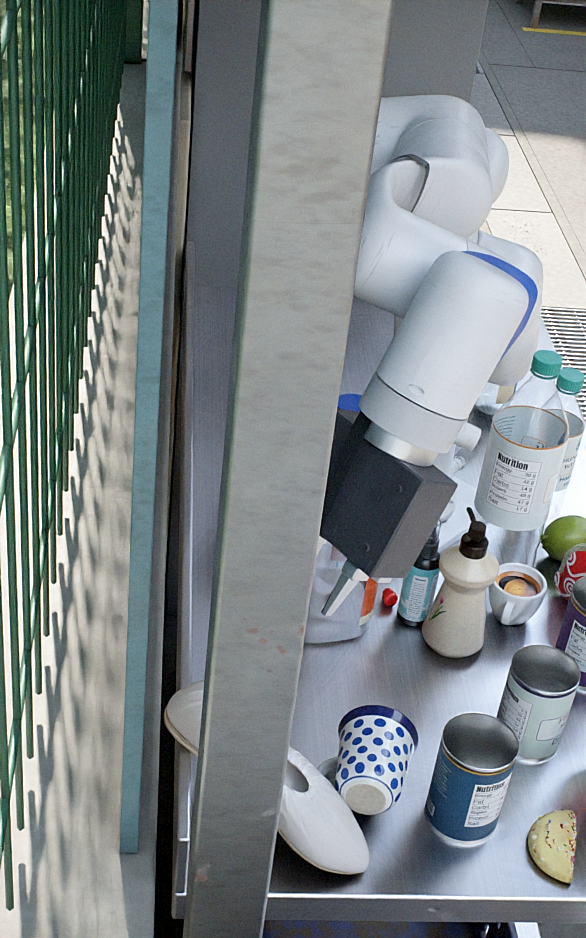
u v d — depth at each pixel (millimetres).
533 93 5677
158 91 568
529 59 6037
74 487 1181
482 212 1133
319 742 1423
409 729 1359
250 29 2098
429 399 941
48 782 912
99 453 1226
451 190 1107
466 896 1283
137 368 649
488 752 1349
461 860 1316
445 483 966
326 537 999
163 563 1112
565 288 4237
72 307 1104
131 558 720
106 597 1069
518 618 1583
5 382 653
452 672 1530
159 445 1245
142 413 665
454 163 1097
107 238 1574
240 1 2071
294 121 553
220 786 797
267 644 730
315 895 1267
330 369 627
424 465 974
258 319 608
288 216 579
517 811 1373
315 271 595
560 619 1623
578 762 1437
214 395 1949
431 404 942
